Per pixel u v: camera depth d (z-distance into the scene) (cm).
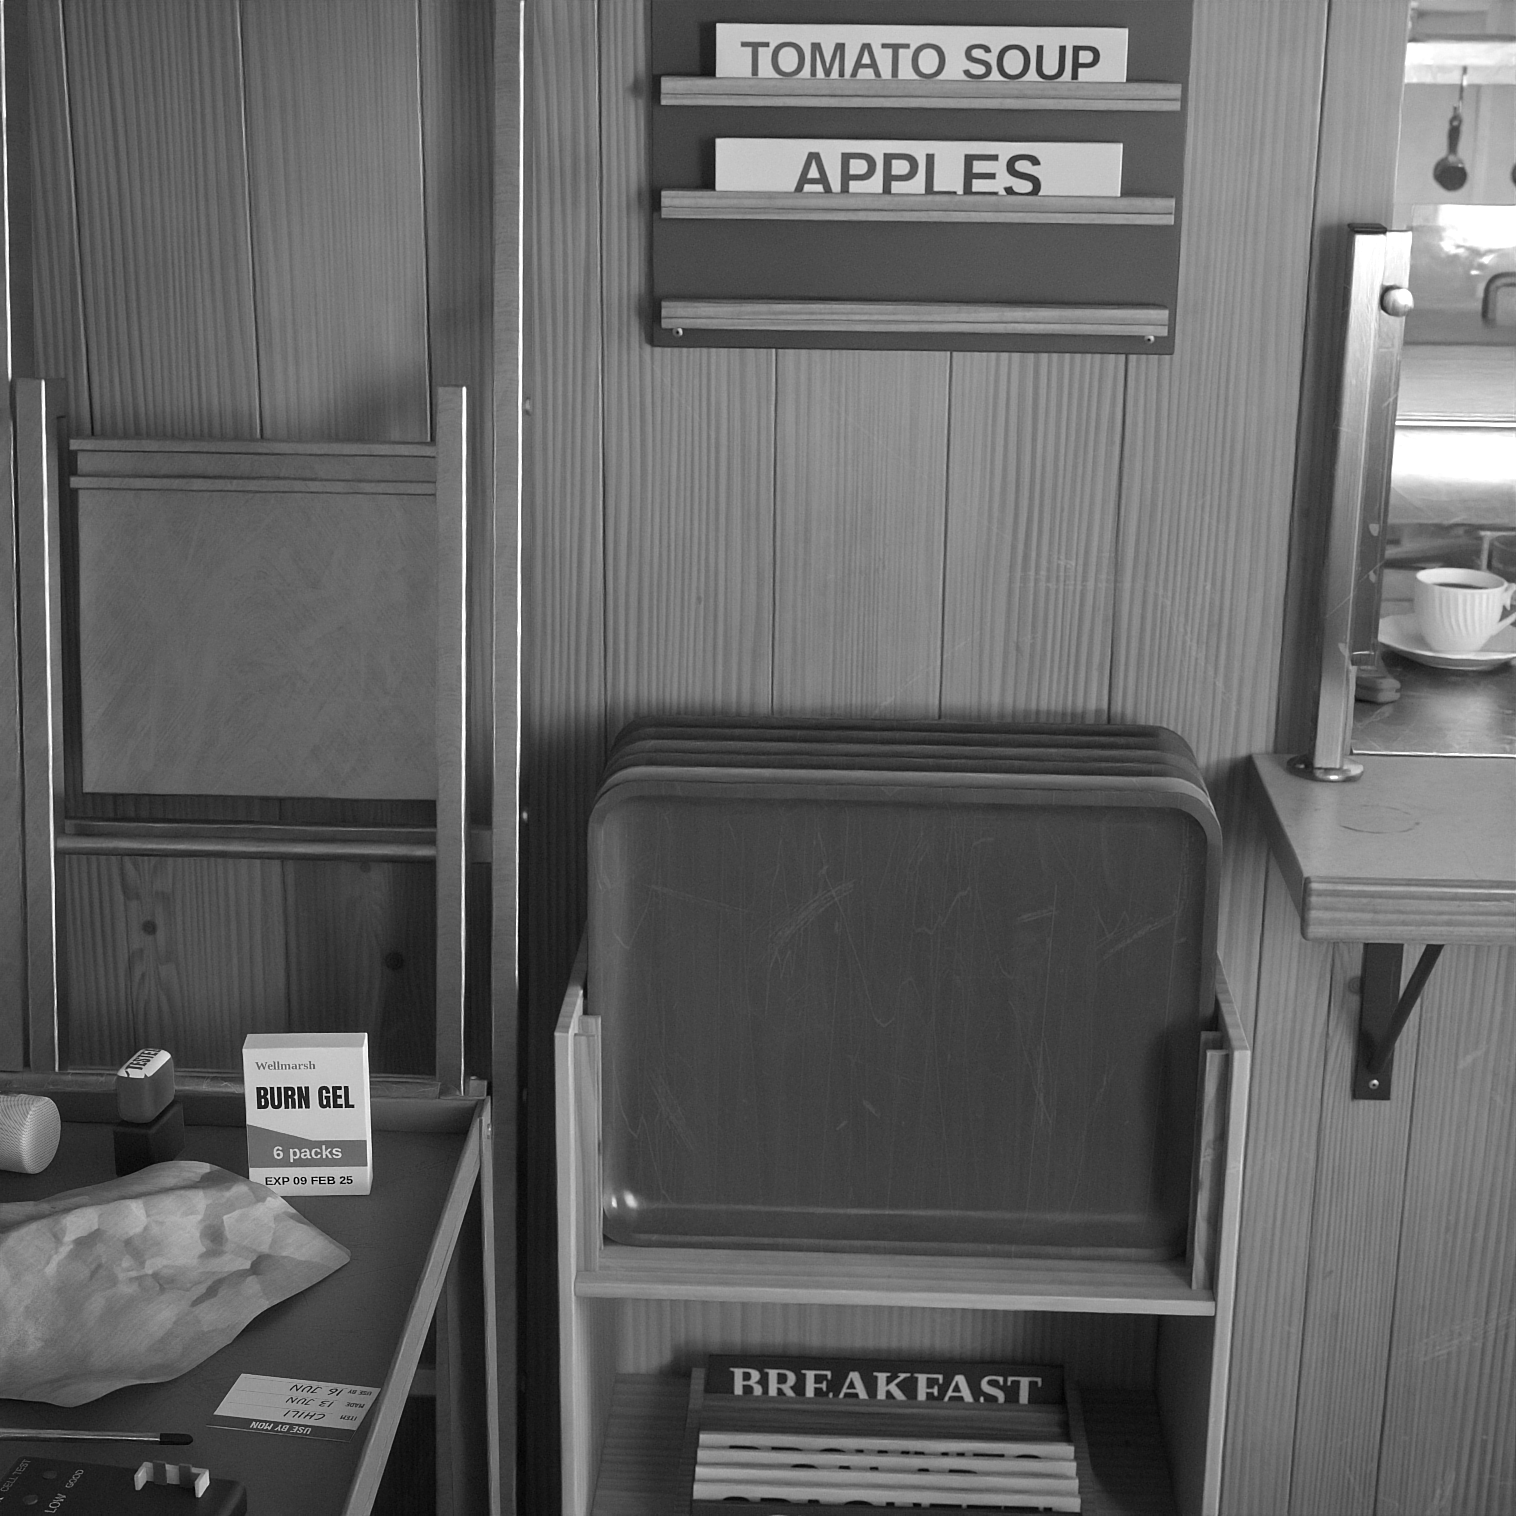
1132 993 196.8
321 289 205.8
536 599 212.6
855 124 198.9
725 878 196.3
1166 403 205.6
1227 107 198.6
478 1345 170.0
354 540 199.7
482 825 218.7
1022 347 203.4
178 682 201.8
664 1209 201.7
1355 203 200.3
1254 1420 232.6
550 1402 235.2
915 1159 200.2
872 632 212.2
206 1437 132.2
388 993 223.7
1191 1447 205.5
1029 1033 197.8
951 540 209.6
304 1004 224.4
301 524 199.7
